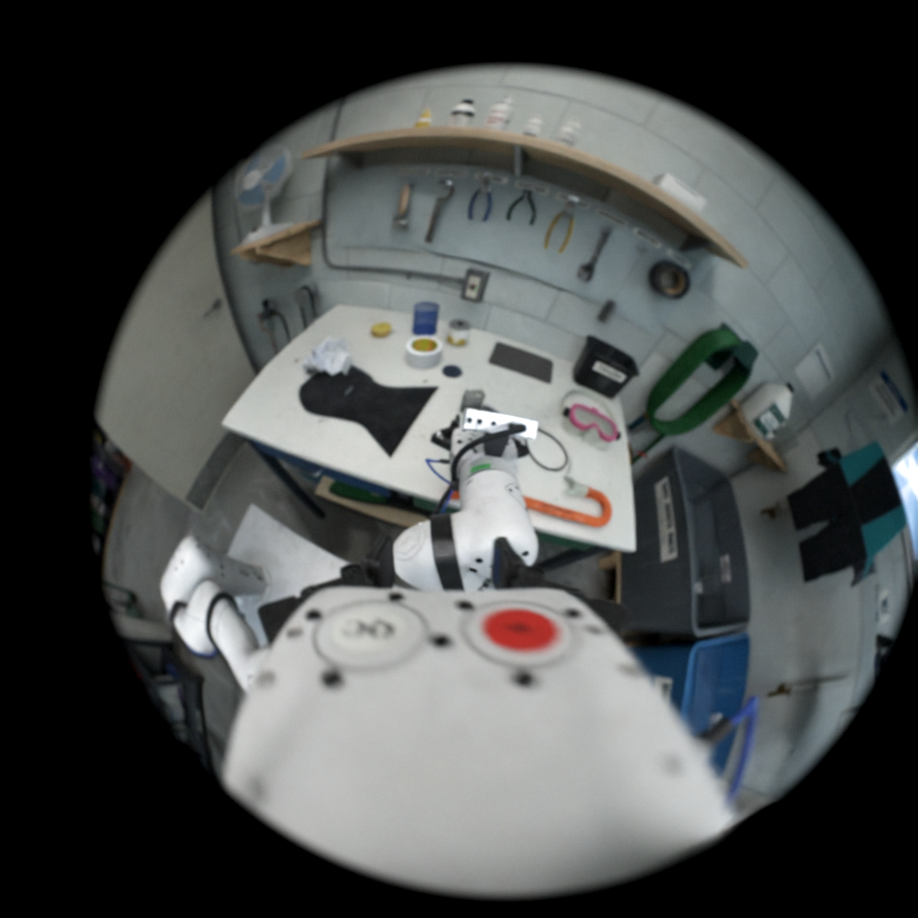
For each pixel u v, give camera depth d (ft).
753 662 2.161
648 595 3.337
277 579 1.546
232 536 3.019
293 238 1.271
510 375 2.524
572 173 1.044
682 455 3.792
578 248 1.725
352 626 0.167
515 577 0.394
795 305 1.118
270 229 0.912
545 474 2.065
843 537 1.027
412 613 0.207
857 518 0.860
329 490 3.504
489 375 2.436
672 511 3.411
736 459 3.653
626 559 4.226
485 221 1.531
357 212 1.357
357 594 0.225
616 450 2.464
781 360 1.813
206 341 1.733
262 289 1.972
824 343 1.153
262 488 3.675
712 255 1.290
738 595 3.012
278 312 2.301
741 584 3.040
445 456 1.883
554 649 0.173
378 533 4.166
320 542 3.731
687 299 1.850
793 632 1.702
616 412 2.779
